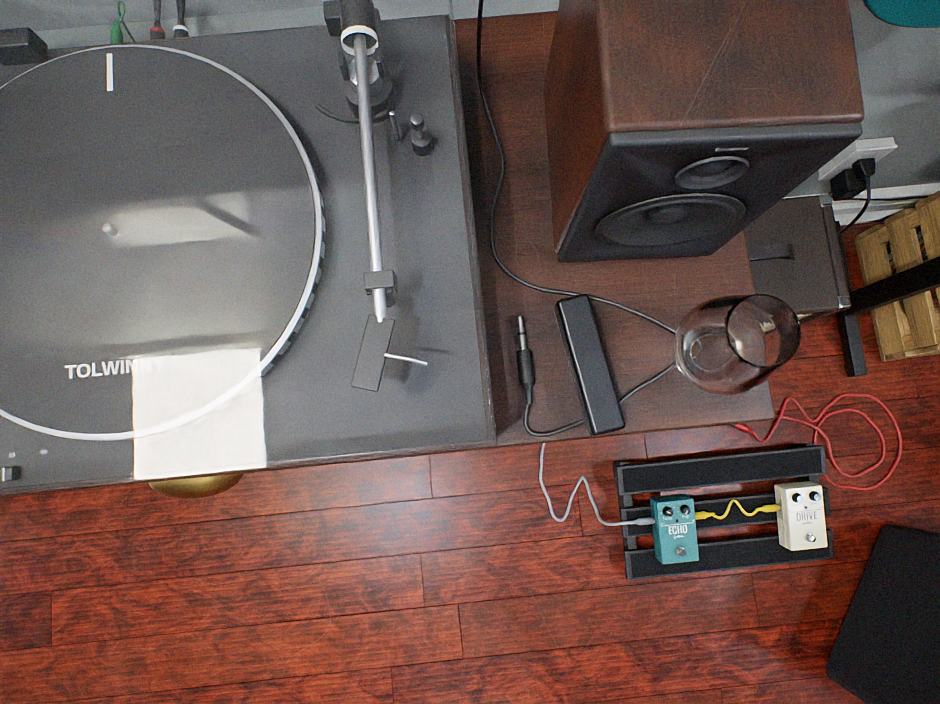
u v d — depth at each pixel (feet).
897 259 4.027
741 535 4.148
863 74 2.654
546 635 4.055
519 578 4.103
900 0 1.622
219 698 3.992
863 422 4.256
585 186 1.281
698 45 1.067
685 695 4.009
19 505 4.151
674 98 1.053
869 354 4.321
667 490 3.957
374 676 4.015
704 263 1.760
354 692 4.001
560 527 4.150
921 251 3.912
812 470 3.967
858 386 4.290
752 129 1.053
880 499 4.185
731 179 1.206
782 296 3.297
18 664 4.013
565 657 4.037
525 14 1.863
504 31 1.855
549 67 1.667
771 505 3.898
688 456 4.218
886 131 3.238
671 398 1.707
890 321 4.170
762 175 1.202
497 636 4.052
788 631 4.066
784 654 4.046
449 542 4.133
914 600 3.551
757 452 3.968
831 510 4.175
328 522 4.146
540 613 4.074
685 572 3.960
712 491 4.187
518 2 2.006
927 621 3.396
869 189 3.376
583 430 1.694
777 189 1.276
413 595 4.085
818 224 3.353
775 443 4.233
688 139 1.052
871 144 3.293
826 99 1.055
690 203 1.365
